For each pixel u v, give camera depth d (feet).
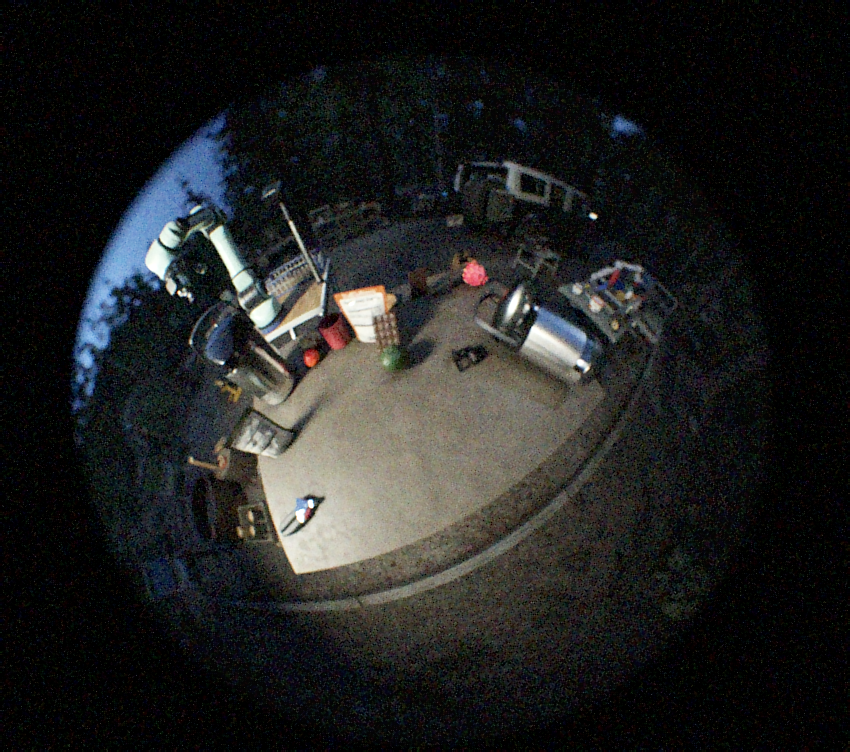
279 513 1.164
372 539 1.102
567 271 8.053
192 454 4.544
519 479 1.215
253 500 3.863
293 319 2.103
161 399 4.859
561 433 1.317
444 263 7.969
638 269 2.709
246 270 1.282
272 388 1.404
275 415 1.576
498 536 3.374
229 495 3.197
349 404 1.562
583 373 1.121
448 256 8.364
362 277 7.951
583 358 1.070
